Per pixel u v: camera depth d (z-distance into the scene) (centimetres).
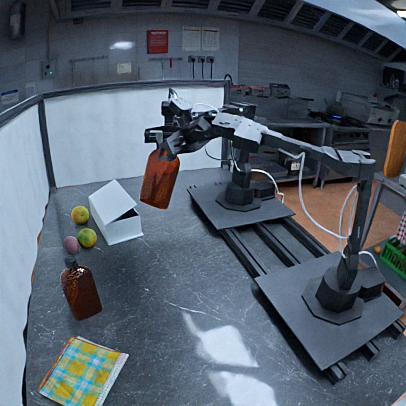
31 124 112.1
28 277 82.6
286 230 116.0
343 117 337.6
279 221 120.9
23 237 85.4
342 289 66.6
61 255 98.6
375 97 362.4
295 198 315.2
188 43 273.5
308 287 78.1
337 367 53.8
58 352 61.3
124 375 57.9
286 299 75.5
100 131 146.1
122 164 159.1
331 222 268.2
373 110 313.9
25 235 87.6
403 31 227.6
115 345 66.0
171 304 80.6
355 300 67.2
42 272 89.2
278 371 58.6
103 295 82.4
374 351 54.8
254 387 55.1
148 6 220.5
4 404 35.5
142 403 51.1
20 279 73.6
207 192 136.7
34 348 60.8
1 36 195.8
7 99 232.1
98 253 101.1
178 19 256.1
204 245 107.1
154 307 79.3
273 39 299.6
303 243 105.8
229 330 71.8
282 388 53.9
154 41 255.9
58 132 138.3
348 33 288.9
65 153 145.1
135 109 147.0
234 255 101.7
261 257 100.4
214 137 62.4
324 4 186.6
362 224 59.4
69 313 74.3
